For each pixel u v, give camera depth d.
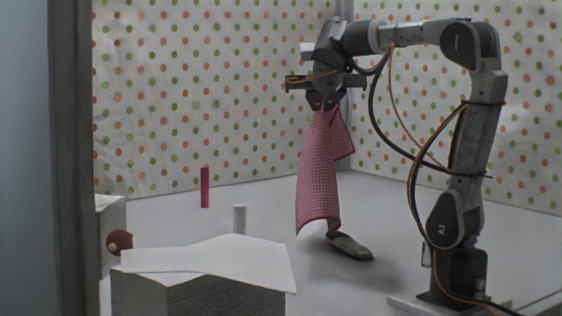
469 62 1.175
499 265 1.510
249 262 1.117
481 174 1.226
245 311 1.134
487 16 1.975
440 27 1.216
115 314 1.085
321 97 1.519
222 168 2.155
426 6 2.122
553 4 1.825
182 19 2.004
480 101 1.193
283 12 2.209
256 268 1.110
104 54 1.879
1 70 0.799
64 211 0.740
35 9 0.720
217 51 2.087
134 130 1.964
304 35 2.270
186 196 2.042
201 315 1.065
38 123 0.737
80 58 0.728
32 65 0.735
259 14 2.157
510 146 1.966
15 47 0.765
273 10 2.185
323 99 1.560
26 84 0.751
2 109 0.807
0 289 0.873
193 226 1.763
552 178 1.881
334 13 2.331
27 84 0.749
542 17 1.853
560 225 1.800
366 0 2.286
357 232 1.736
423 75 2.157
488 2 1.968
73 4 0.724
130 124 1.954
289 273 1.131
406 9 2.177
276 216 1.861
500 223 1.817
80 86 0.732
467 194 1.230
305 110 2.314
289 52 2.244
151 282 1.026
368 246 1.633
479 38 1.179
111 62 1.894
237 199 2.020
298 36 2.256
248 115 2.184
